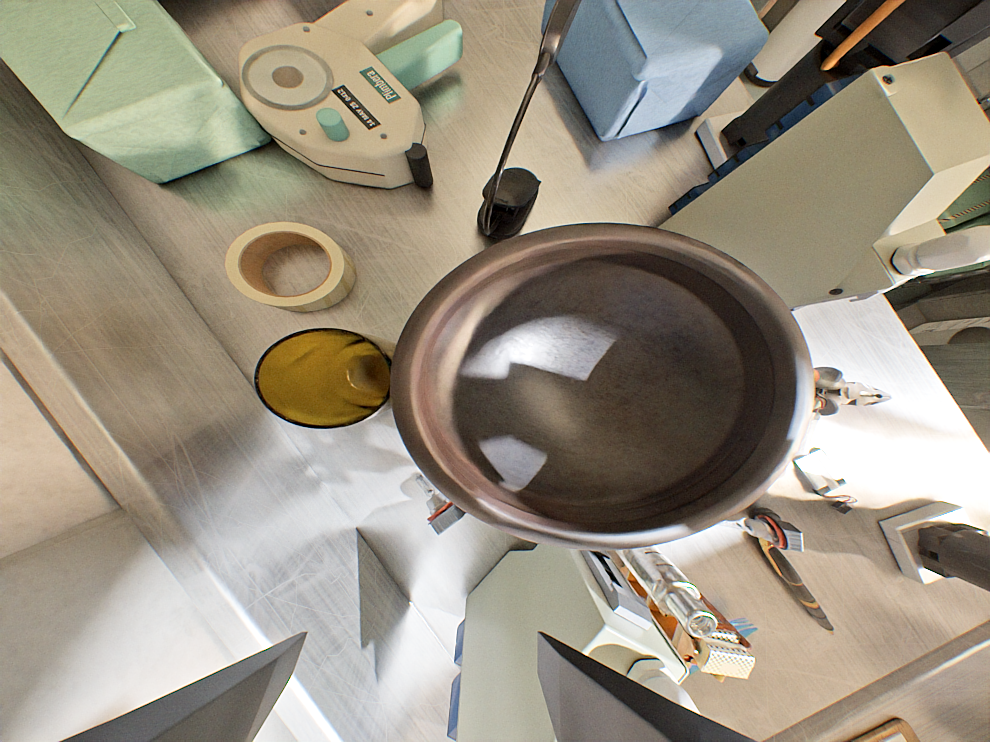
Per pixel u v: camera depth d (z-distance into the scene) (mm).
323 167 196
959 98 108
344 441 209
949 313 1045
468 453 153
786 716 227
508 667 138
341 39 179
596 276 166
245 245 189
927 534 220
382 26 186
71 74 154
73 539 103
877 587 234
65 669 87
